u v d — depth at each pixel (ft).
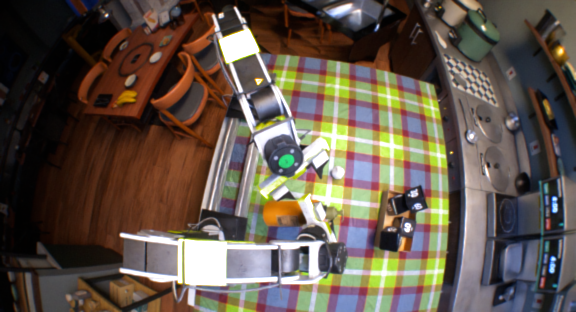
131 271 0.683
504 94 2.992
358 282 2.149
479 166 2.567
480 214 2.343
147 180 5.580
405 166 2.568
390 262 2.206
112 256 4.284
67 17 5.871
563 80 0.950
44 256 1.915
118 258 4.382
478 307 1.874
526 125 2.386
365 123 2.757
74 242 4.789
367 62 5.205
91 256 3.499
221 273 0.867
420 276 2.124
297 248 1.058
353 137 2.694
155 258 0.762
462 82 3.076
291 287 2.150
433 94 2.944
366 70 3.054
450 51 3.387
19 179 3.999
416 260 2.193
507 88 2.860
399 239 1.916
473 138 2.671
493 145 2.683
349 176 2.537
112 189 5.480
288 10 4.015
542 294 1.127
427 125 2.758
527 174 2.251
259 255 0.981
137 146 5.940
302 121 2.767
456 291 2.036
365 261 2.224
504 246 1.953
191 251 0.839
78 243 4.797
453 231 2.594
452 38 3.357
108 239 4.953
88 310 2.058
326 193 2.478
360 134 2.707
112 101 3.687
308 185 2.509
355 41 3.256
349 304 2.068
